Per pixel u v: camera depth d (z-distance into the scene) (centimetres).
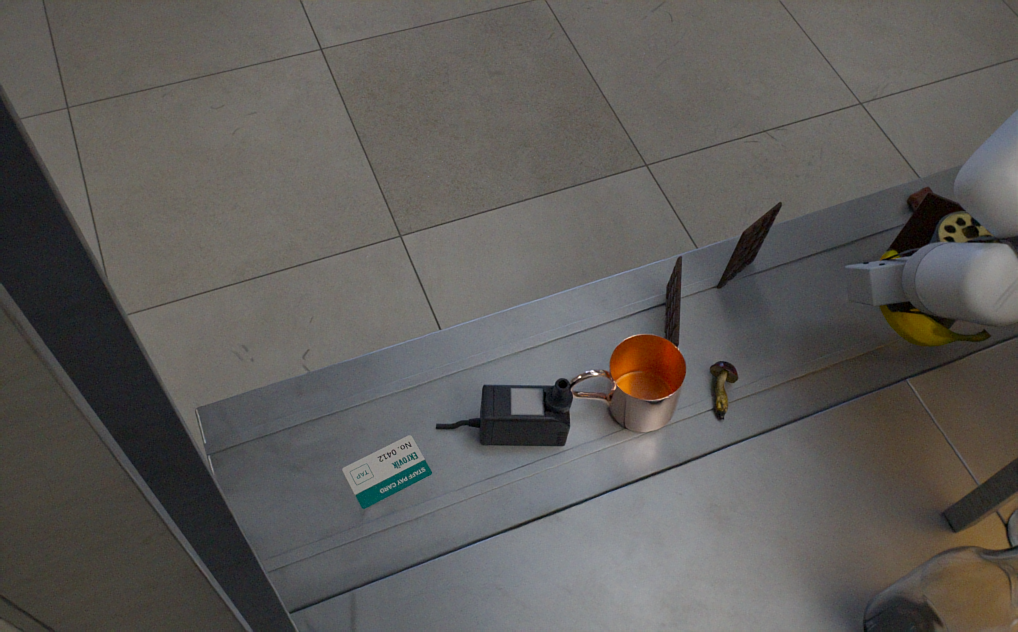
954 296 85.2
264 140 237.2
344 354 206.8
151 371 34.8
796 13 274.9
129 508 25.2
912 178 244.2
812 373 114.4
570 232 228.1
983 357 110.6
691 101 253.6
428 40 259.5
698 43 265.6
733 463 101.5
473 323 115.1
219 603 34.2
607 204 233.3
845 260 123.6
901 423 105.4
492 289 218.1
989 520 99.9
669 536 96.8
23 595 27.1
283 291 214.3
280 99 244.8
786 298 119.9
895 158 247.5
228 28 257.2
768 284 120.9
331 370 110.5
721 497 99.4
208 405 107.2
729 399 111.4
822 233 125.8
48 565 26.1
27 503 22.9
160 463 40.9
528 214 230.2
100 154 231.6
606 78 256.1
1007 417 106.6
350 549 99.6
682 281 120.3
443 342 113.4
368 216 226.9
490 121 245.3
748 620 92.8
